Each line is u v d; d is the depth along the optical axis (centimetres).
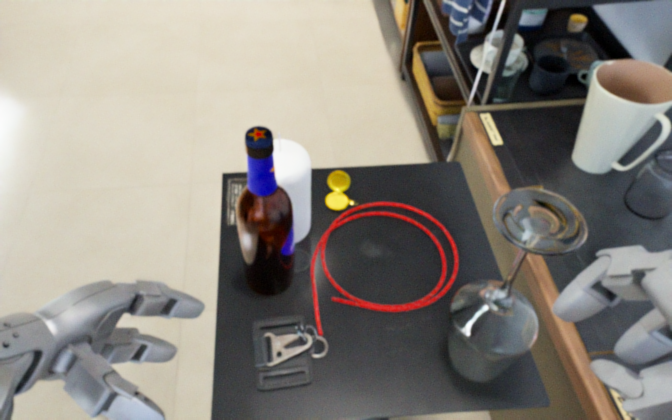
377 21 238.5
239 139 187.8
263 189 54.4
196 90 204.4
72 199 168.2
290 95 204.2
